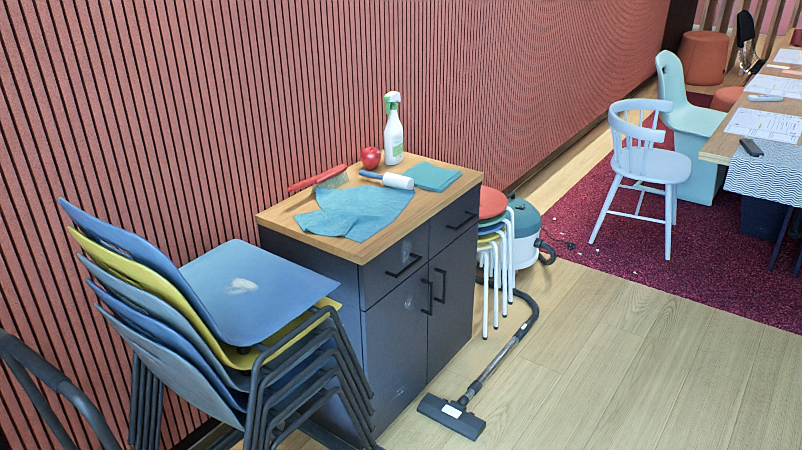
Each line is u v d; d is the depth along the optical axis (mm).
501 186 3523
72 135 1404
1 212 1325
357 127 2257
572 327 2759
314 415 2260
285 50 1857
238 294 1542
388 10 2219
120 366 1695
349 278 1782
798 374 2475
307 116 2020
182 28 1550
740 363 2536
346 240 1784
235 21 1677
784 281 3024
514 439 2204
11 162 1306
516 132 3478
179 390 1462
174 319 1206
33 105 1310
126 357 1696
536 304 2862
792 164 2486
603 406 2337
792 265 3150
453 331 2395
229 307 1499
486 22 2828
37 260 1412
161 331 1236
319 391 1645
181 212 1710
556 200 3879
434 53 2542
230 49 1690
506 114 3294
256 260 1671
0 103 1256
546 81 3630
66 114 1379
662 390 2407
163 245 1691
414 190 2037
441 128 2765
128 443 1691
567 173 4242
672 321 2787
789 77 3606
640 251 3297
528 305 2909
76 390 1080
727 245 3336
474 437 2184
